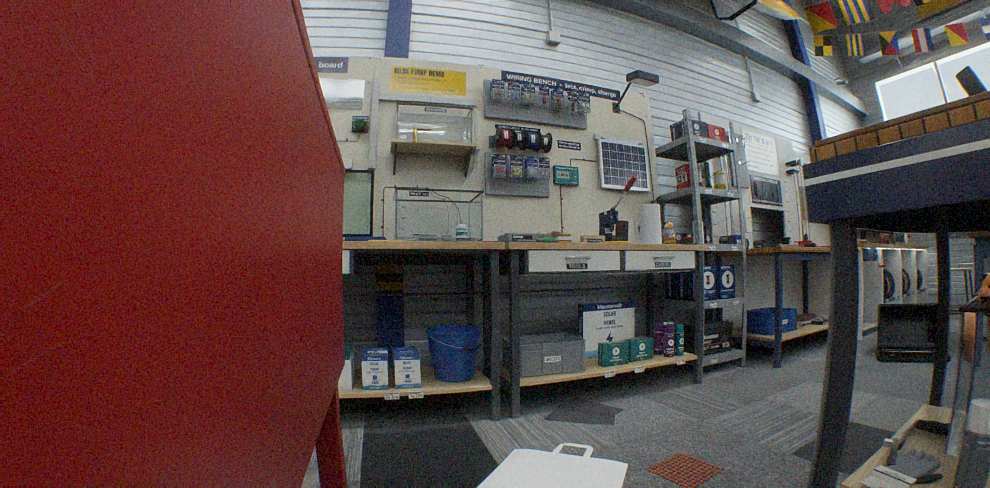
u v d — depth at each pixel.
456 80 2.240
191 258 0.089
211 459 0.089
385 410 1.900
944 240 0.685
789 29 3.826
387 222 2.091
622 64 2.961
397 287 2.232
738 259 2.916
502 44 2.676
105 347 0.050
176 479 0.067
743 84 3.415
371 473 1.223
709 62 3.283
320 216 0.327
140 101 0.059
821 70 4.063
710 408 1.688
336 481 0.476
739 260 2.919
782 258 2.247
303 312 0.249
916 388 1.256
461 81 2.248
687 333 2.459
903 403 1.158
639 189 2.491
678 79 3.131
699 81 3.214
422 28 2.520
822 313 2.977
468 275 2.277
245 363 0.129
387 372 1.705
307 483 0.416
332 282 0.415
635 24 3.052
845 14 2.967
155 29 0.059
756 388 1.870
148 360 0.065
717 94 3.277
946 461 0.421
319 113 0.292
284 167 0.193
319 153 0.307
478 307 2.518
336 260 0.456
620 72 2.948
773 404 1.586
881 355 1.914
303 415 0.225
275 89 0.162
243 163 0.129
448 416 1.836
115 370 0.052
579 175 2.422
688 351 2.437
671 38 3.159
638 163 2.503
